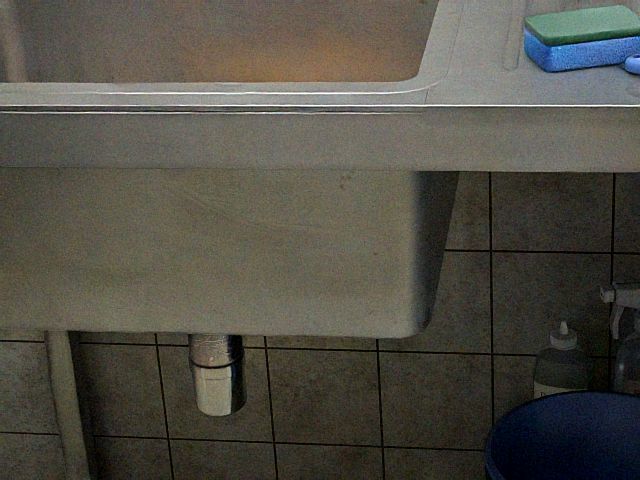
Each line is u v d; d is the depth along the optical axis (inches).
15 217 56.26
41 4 69.48
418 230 54.46
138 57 69.80
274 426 84.01
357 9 67.27
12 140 52.87
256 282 56.00
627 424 66.92
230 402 68.41
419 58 67.75
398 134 50.56
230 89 52.27
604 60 52.10
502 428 65.25
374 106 50.25
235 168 52.03
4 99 52.79
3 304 58.16
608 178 74.59
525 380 80.29
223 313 56.84
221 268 55.94
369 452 83.80
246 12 68.12
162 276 56.49
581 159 49.95
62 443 83.96
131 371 83.86
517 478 66.74
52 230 56.28
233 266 55.83
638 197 74.79
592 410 67.19
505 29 56.33
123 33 69.44
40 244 56.65
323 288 55.68
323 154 51.29
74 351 81.80
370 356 81.10
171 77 69.95
